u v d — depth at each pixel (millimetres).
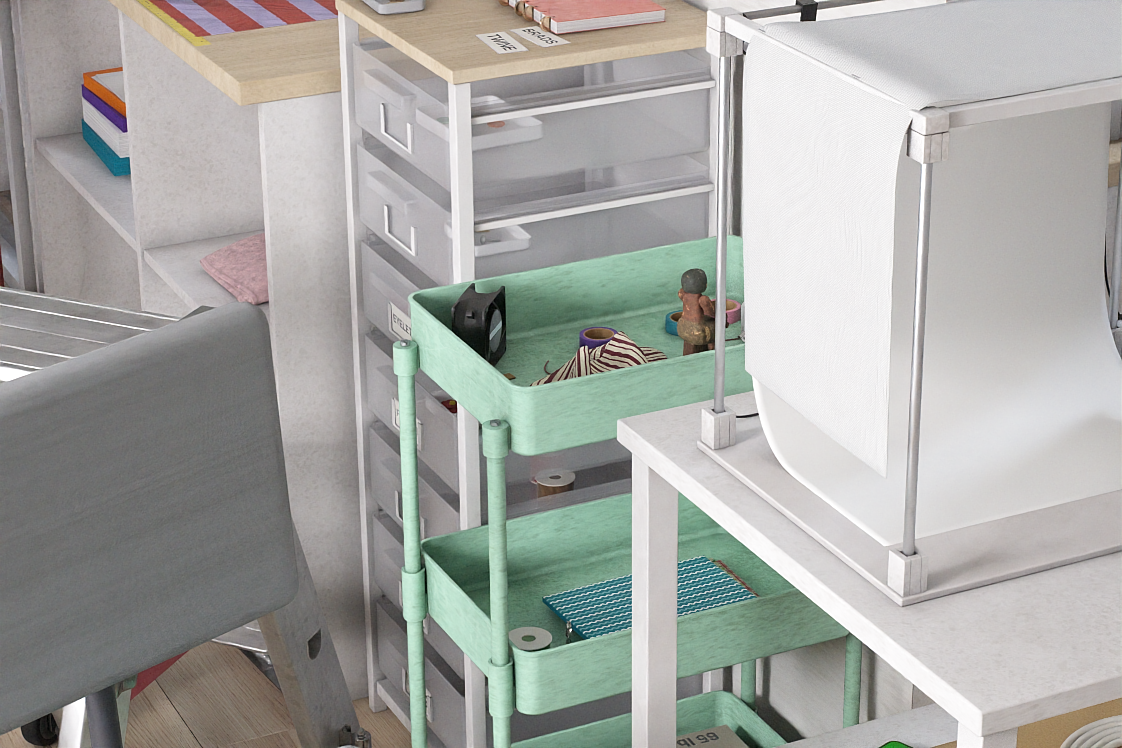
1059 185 2655
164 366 2293
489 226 3019
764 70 2337
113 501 2281
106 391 2253
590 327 2992
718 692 3329
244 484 2385
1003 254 2651
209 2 3566
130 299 4560
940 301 2633
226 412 2354
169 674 3701
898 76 2206
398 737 3538
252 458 2386
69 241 4472
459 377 2823
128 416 2275
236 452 2371
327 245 3361
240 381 2359
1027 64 2248
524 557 3124
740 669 3399
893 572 2298
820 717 3222
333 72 3275
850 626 2298
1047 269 2682
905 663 2222
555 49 2996
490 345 2905
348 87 3245
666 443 2607
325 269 3372
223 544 2380
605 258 3025
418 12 3145
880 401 2238
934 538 2394
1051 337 2694
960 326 2650
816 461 2542
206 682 3679
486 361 2749
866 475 2516
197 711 3607
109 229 4497
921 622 2266
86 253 4494
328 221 3349
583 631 2966
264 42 3388
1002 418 2627
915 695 3010
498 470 2729
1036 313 2687
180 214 3900
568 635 2850
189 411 2323
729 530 2478
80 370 2241
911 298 2617
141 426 2287
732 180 3176
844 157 2230
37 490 2220
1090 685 2171
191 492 2342
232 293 3714
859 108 2205
